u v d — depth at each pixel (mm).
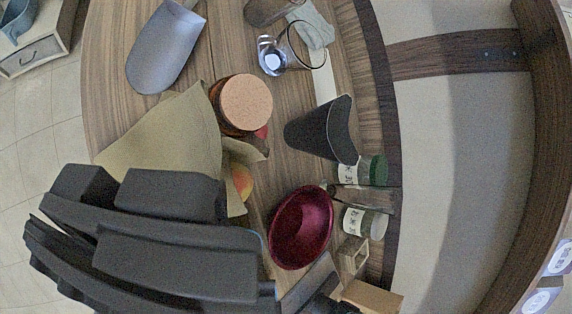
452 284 376
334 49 462
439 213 409
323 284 433
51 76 401
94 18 128
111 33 153
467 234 344
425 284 457
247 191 244
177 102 204
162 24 193
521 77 169
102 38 146
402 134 453
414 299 493
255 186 319
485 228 300
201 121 189
